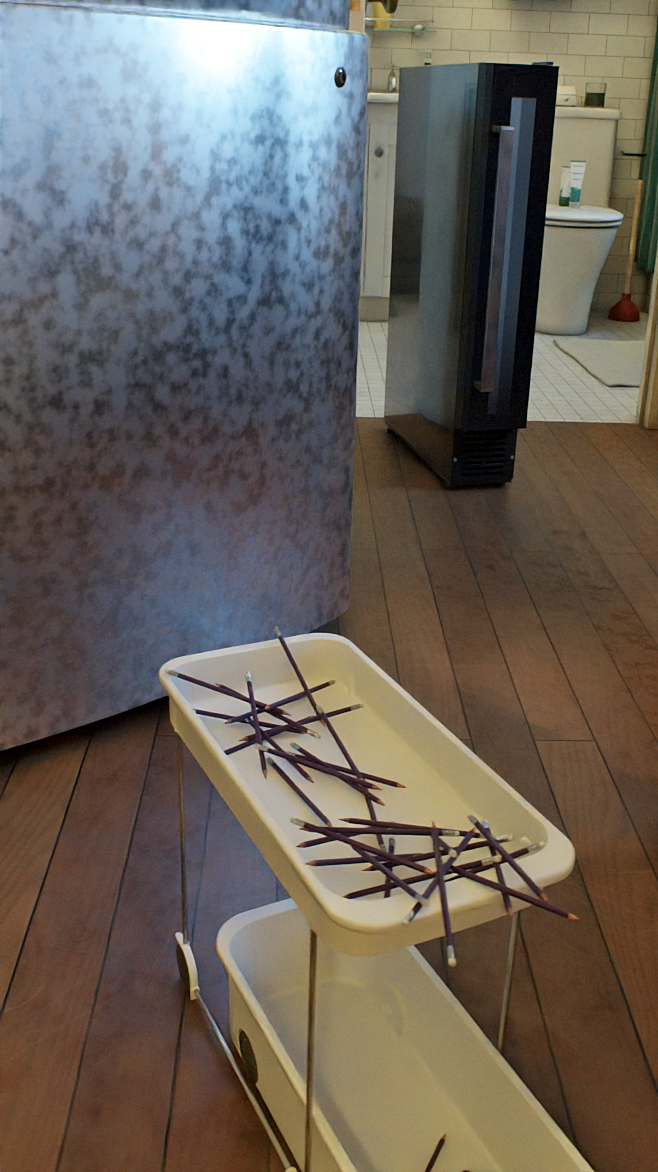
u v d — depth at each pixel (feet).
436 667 5.729
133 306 4.382
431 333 8.422
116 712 4.949
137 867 4.183
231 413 4.895
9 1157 3.016
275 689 3.527
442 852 2.605
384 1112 3.172
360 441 9.448
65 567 4.553
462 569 6.934
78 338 4.271
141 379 4.509
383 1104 3.197
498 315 7.533
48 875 4.124
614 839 4.424
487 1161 3.028
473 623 6.223
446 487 8.368
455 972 3.722
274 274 4.856
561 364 12.468
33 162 3.948
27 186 3.963
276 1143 3.032
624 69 14.646
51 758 4.848
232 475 5.006
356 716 3.388
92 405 4.399
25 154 3.922
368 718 3.379
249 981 3.499
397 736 3.273
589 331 14.347
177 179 4.344
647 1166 3.045
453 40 14.469
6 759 4.830
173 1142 3.079
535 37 14.476
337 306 5.255
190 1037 3.431
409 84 8.521
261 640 5.467
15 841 4.304
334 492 5.622
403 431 9.265
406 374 9.084
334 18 4.880
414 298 8.756
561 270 13.579
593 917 3.993
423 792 3.026
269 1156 3.047
